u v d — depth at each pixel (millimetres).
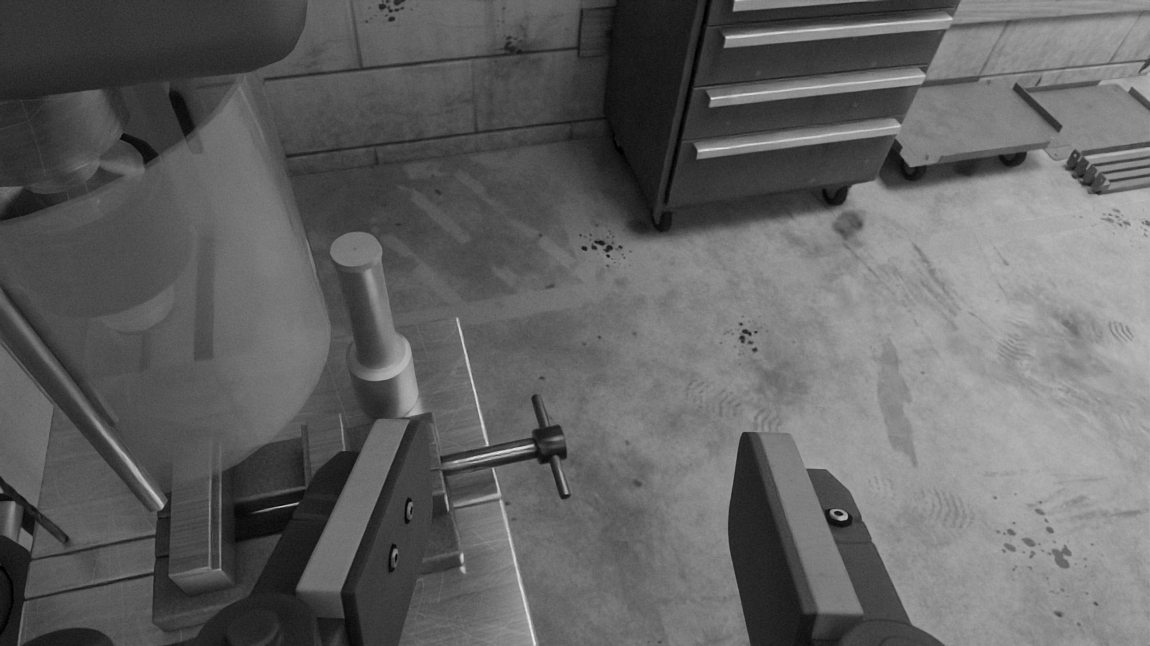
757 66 1645
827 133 1828
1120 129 2563
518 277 1960
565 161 2267
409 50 1952
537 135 2281
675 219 2134
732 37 1528
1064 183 2353
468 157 2254
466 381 520
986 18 2361
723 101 1653
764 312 1932
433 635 412
